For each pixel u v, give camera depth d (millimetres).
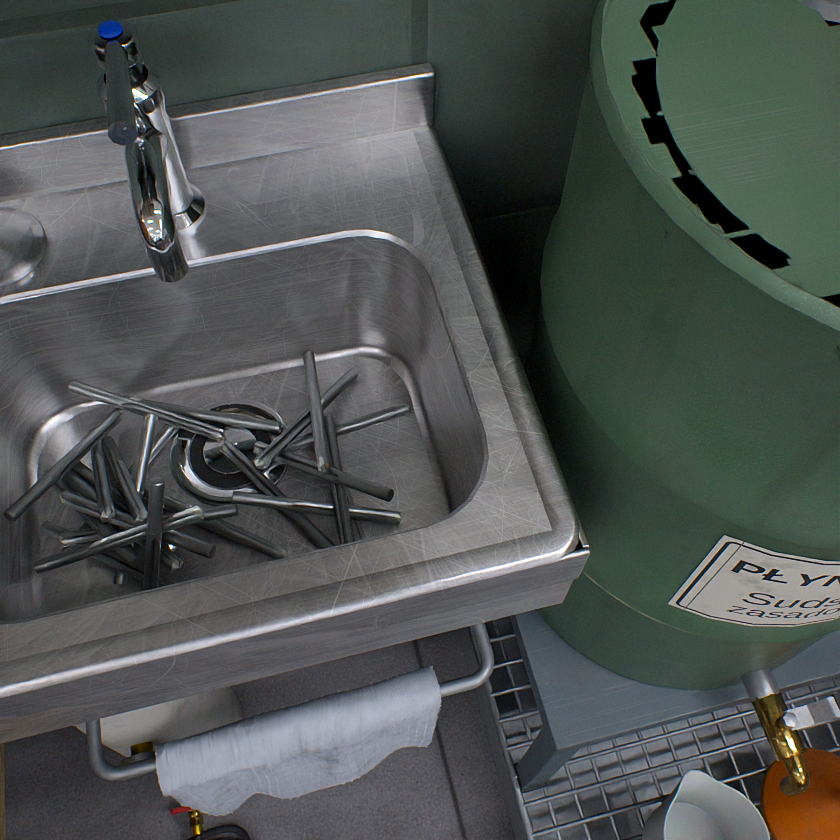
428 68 625
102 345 641
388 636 552
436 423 648
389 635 551
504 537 504
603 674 834
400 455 666
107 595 612
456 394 579
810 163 415
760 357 396
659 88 439
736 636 658
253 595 487
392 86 623
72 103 588
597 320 491
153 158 512
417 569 493
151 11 548
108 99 463
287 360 703
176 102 608
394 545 501
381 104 634
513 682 1189
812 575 543
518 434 536
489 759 1268
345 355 709
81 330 624
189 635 474
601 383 518
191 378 693
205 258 602
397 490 652
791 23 464
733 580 575
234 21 567
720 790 1015
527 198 785
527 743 1146
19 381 638
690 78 443
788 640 660
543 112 701
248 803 1238
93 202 626
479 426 542
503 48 638
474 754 1271
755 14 467
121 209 623
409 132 660
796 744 746
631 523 589
